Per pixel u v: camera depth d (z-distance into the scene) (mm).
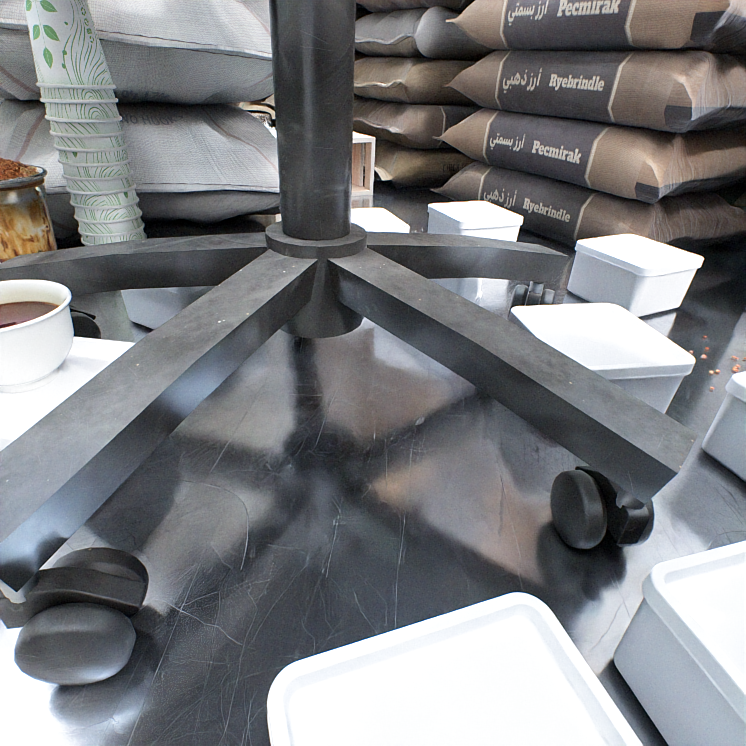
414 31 1031
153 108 798
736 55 728
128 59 671
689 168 730
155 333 274
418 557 301
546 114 860
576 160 793
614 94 714
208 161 784
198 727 219
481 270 462
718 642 197
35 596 214
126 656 224
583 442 265
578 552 310
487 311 318
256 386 451
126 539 302
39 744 211
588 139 767
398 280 335
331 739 162
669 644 208
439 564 297
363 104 1298
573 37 753
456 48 1094
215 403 426
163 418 247
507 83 882
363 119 1242
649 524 288
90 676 222
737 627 202
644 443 244
